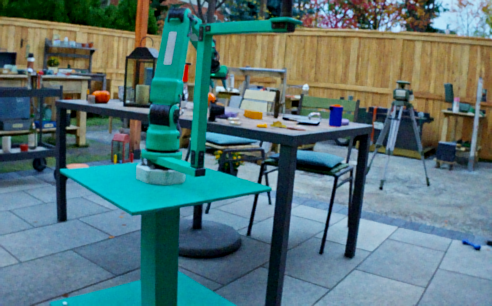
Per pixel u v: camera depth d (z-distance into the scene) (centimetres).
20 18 786.0
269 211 310.9
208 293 178.7
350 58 774.0
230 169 387.1
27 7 803.3
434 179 469.5
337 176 239.3
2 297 151.7
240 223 279.6
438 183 450.0
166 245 145.3
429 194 394.2
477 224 302.2
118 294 168.7
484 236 274.5
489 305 173.7
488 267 218.7
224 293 182.6
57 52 792.5
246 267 211.9
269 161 257.0
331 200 238.4
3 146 317.7
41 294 160.5
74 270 187.3
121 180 138.8
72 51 821.2
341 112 195.2
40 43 757.0
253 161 500.5
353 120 273.8
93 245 219.5
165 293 147.9
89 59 851.0
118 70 926.5
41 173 359.5
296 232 269.6
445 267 219.9
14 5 779.2
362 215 314.6
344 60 781.3
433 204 356.7
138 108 218.1
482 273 210.6
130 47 945.7
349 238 231.0
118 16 1040.4
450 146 535.1
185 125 179.8
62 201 247.8
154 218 141.2
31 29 735.1
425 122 624.0
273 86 874.1
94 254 208.3
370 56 751.3
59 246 211.8
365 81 761.3
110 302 161.3
